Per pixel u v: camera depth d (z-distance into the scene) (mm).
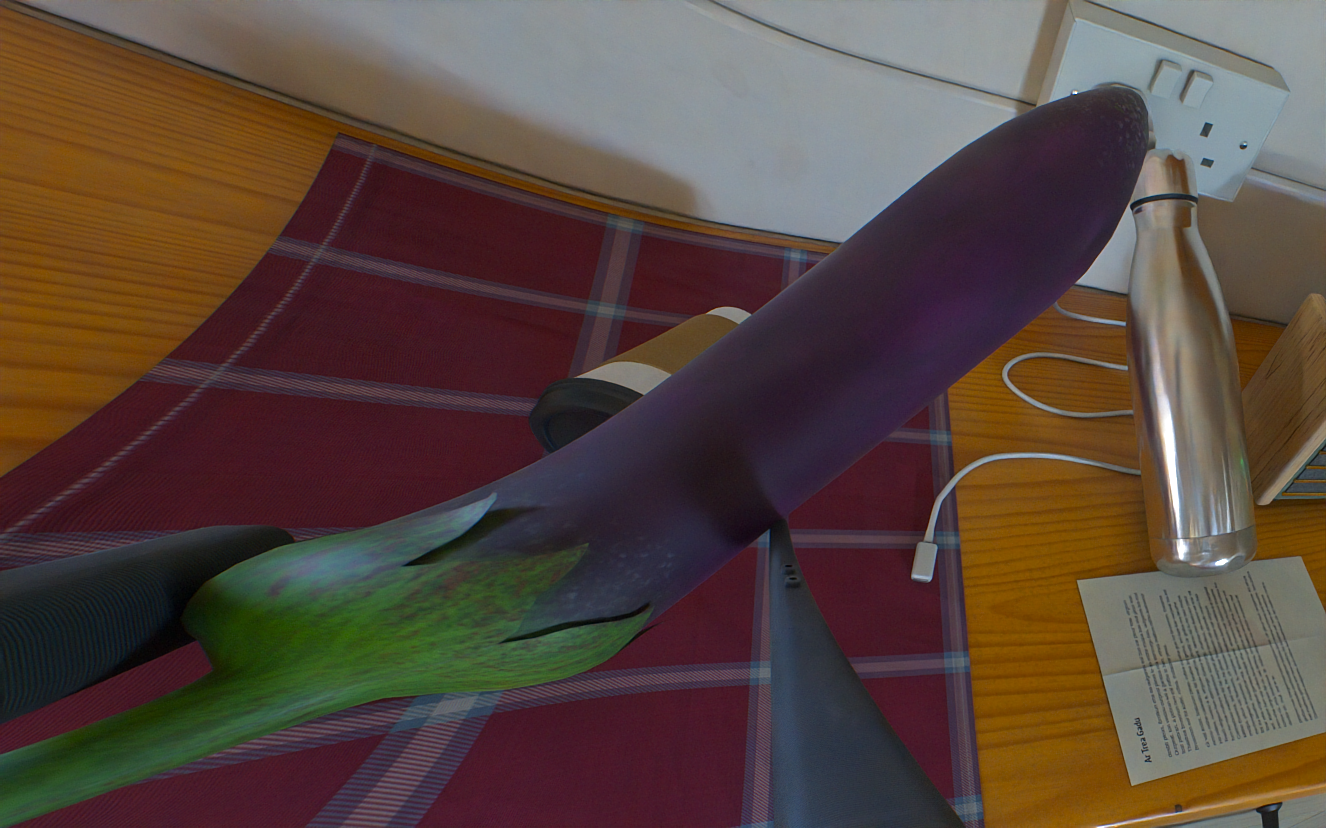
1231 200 546
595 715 316
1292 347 516
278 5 409
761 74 425
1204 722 442
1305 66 505
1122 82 451
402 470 346
